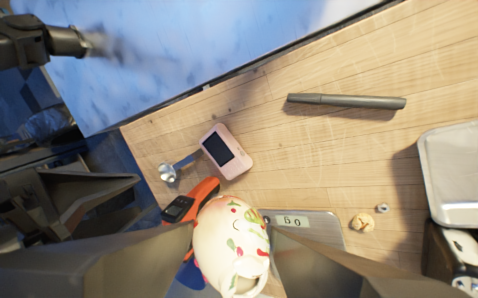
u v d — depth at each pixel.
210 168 0.415
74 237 0.227
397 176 0.253
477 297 0.186
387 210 0.270
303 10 0.225
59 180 0.172
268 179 0.354
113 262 0.051
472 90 0.192
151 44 0.349
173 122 0.412
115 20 0.367
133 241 0.062
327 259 0.062
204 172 0.429
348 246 0.330
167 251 0.082
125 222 0.250
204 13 0.281
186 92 0.389
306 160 0.304
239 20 0.262
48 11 0.453
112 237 0.064
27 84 2.841
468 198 0.226
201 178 0.442
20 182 0.141
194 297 0.587
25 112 3.343
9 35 0.318
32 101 3.005
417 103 0.215
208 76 0.320
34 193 0.139
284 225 0.355
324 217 0.309
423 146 0.206
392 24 0.200
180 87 0.357
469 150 0.209
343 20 0.220
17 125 3.848
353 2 0.202
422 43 0.195
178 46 0.324
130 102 0.443
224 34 0.280
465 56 0.185
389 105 0.215
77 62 0.480
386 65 0.215
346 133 0.262
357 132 0.255
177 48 0.326
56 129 1.541
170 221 0.309
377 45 0.212
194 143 0.408
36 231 0.161
